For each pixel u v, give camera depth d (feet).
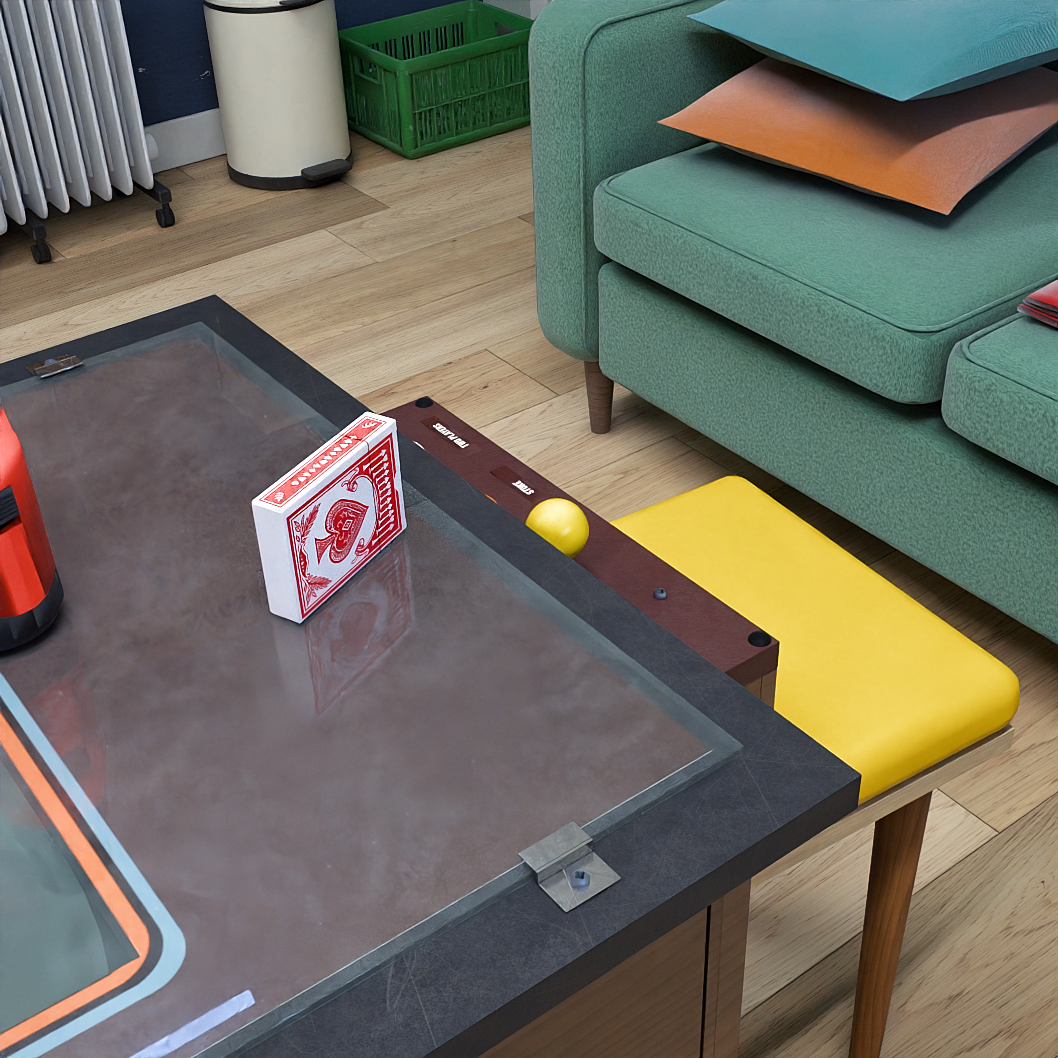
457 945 1.814
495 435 6.818
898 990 4.236
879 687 3.089
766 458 5.597
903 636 3.222
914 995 4.220
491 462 3.056
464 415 6.978
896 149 5.146
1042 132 5.422
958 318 4.708
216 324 3.219
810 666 3.151
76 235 8.878
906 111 5.245
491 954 1.801
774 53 5.278
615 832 1.958
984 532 4.816
